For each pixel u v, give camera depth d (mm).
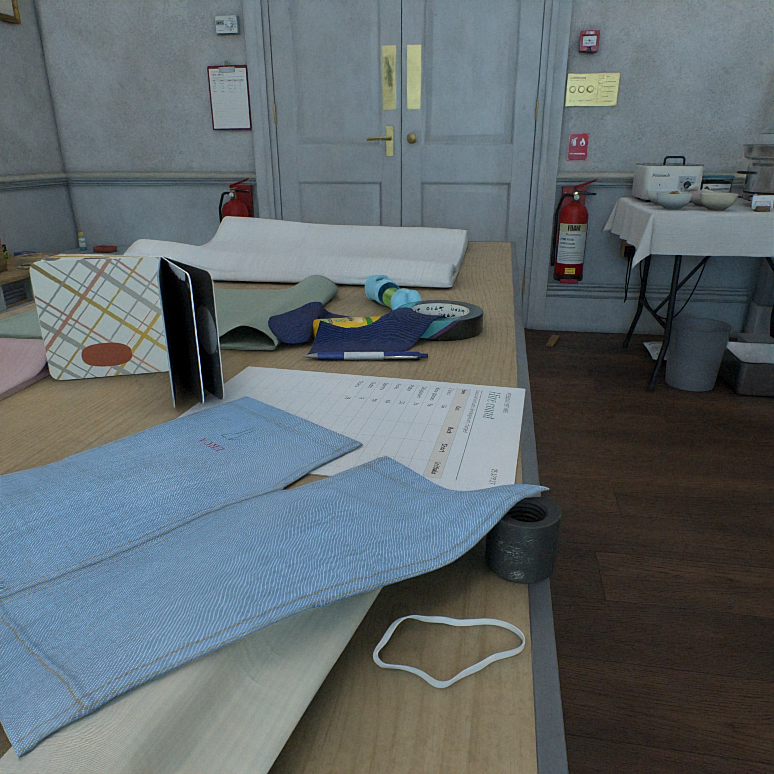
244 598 253
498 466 465
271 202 3572
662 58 3001
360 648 300
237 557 283
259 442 500
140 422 547
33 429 535
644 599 1447
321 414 558
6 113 3275
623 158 3187
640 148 3157
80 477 428
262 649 259
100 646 238
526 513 358
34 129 3476
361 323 766
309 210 3575
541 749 248
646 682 1224
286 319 771
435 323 759
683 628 1360
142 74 3456
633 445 2186
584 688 1212
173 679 216
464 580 346
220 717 231
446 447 495
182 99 3467
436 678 282
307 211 3580
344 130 3384
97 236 3856
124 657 223
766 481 1947
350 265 1081
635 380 2785
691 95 3035
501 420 543
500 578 347
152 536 374
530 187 3319
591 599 1448
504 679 282
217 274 1100
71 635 272
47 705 209
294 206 3577
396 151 3372
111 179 3685
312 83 3326
